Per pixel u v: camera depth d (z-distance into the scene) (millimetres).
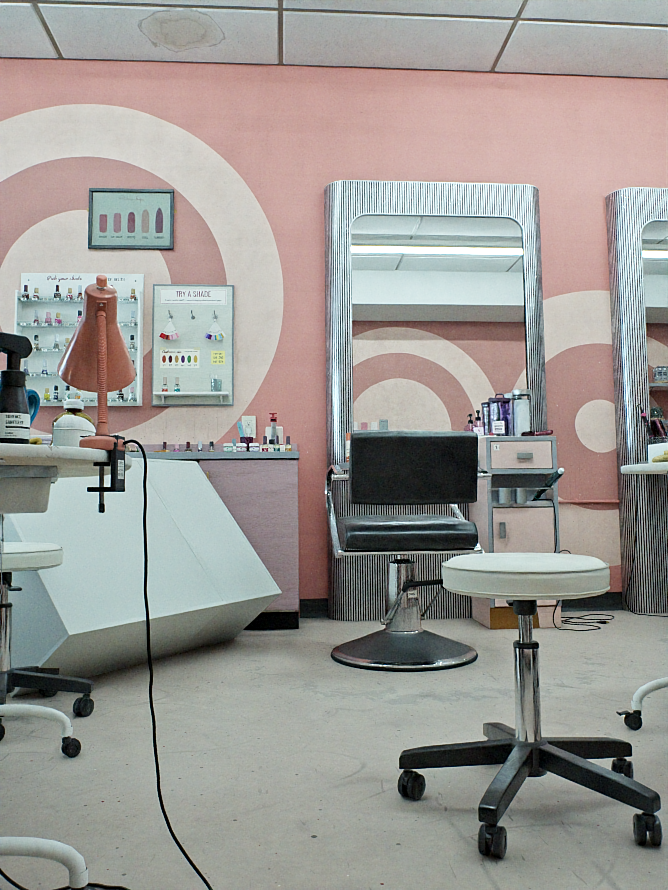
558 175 4287
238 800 1534
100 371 1250
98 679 2609
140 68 4157
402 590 2816
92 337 1378
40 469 1282
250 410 4044
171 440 4000
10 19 3763
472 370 4016
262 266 4115
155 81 4157
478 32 3924
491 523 3564
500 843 1257
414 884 1187
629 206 4157
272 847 1322
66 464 1263
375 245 4034
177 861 1272
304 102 4210
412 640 2848
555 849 1299
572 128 4317
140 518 2912
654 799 1294
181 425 4011
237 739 1933
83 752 1839
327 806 1499
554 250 4247
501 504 3575
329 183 4078
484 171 4255
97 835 1374
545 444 3617
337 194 4043
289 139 4186
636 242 4134
